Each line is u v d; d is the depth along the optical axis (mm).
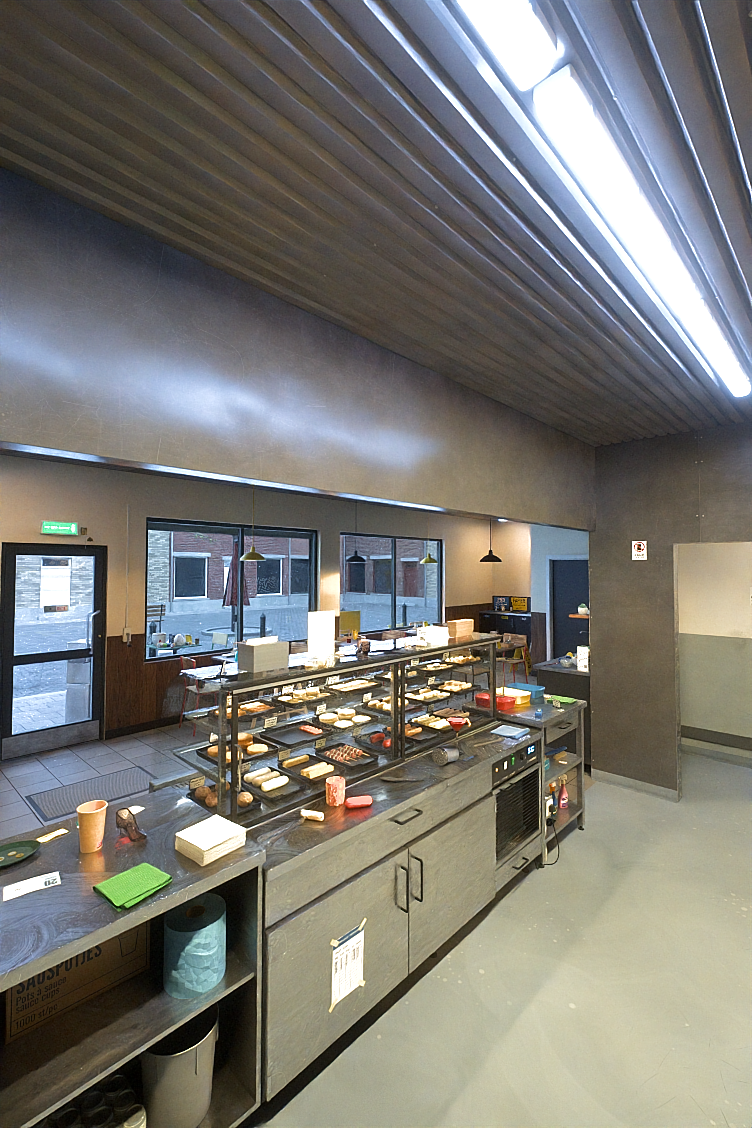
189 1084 1532
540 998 2165
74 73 1120
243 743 2194
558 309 2131
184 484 6155
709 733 4916
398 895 2108
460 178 1419
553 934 2545
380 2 994
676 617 4073
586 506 4325
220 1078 1705
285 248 1729
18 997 1418
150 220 1591
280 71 1133
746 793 4157
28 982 1435
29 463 5003
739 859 3207
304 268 1855
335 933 1854
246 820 1928
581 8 989
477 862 2542
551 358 2624
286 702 2217
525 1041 1967
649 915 2686
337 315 2204
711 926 2603
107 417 1561
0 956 1194
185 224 1618
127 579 5638
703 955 2407
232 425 1875
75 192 1474
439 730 3049
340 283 1939
